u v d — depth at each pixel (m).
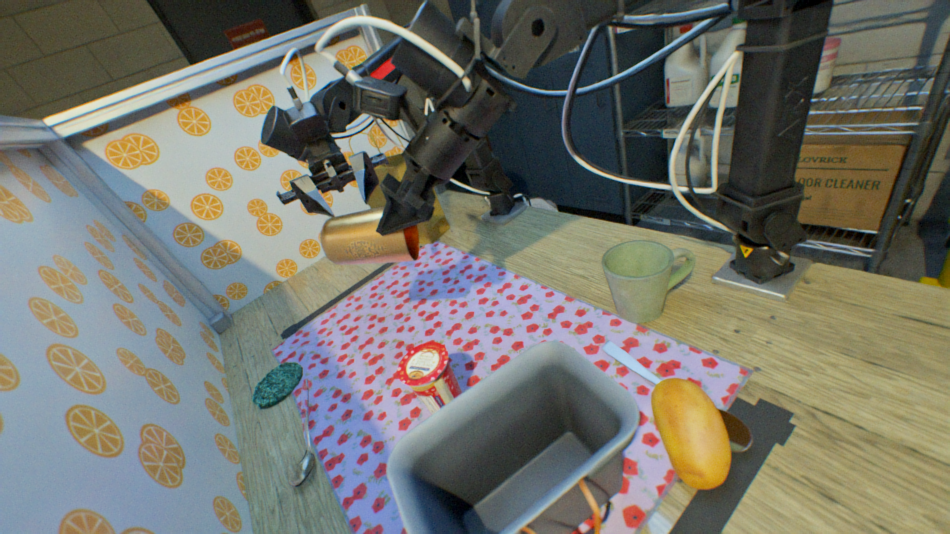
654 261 0.542
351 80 0.364
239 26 2.752
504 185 0.892
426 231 0.954
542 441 0.430
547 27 0.312
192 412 0.563
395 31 0.300
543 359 0.388
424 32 0.311
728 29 1.539
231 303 1.050
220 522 0.441
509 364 0.384
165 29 2.376
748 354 0.453
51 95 2.171
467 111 0.353
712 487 0.343
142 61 2.354
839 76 1.354
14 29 2.028
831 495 0.327
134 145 0.839
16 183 0.559
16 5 2.009
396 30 0.300
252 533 0.486
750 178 0.436
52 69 2.146
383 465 0.501
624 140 1.747
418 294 0.807
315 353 0.754
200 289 0.962
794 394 0.401
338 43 1.017
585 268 0.688
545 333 0.592
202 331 0.874
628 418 0.303
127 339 0.538
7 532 0.238
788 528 0.319
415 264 0.920
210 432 0.571
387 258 0.461
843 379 0.397
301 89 0.997
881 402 0.369
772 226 0.445
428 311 0.745
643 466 0.394
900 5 1.186
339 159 0.559
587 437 0.405
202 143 0.908
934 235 1.371
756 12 0.358
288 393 0.680
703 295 0.547
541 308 0.641
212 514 0.438
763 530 0.324
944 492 0.305
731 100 1.415
